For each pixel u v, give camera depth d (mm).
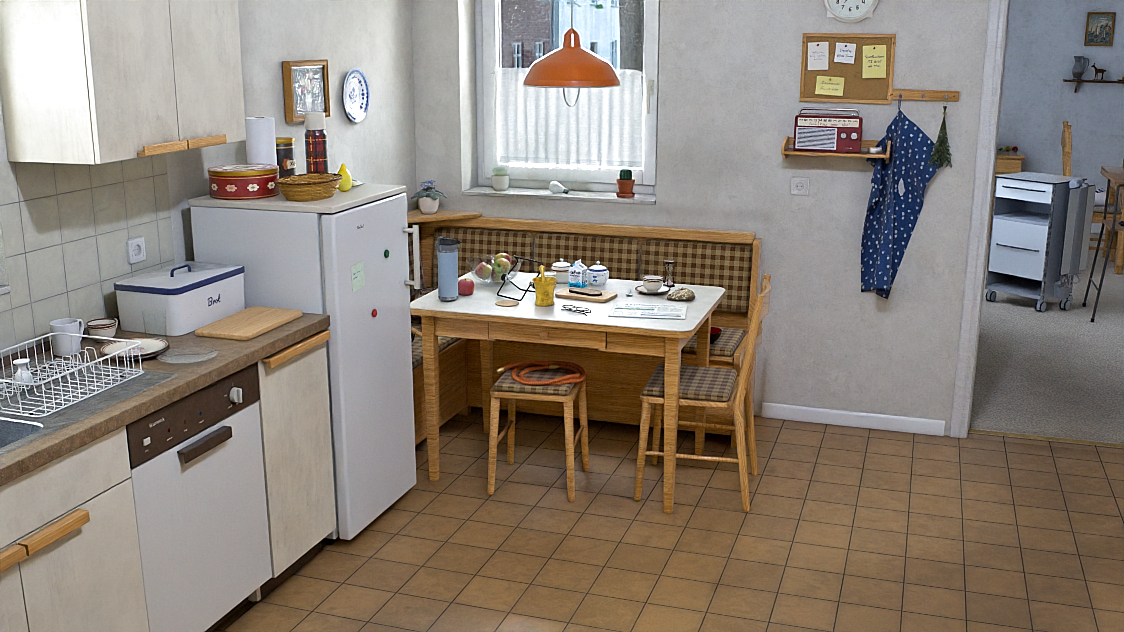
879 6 4723
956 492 4445
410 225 5447
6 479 2389
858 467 4706
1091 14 9843
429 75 5453
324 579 3731
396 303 4108
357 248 3788
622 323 4093
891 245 4797
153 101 3166
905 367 5065
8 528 2431
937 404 5059
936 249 4894
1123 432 5108
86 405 2795
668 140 5157
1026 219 7321
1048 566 3817
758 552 3936
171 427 2959
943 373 5016
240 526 3321
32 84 2990
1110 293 7879
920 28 4693
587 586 3693
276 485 3490
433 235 5632
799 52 4875
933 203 4851
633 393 5038
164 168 3737
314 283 3700
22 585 2485
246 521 3350
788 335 5202
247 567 3375
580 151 5445
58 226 3291
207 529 3161
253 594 3536
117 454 2762
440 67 5425
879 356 5090
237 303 3687
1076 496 4398
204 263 3746
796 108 4938
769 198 5074
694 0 4963
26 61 2978
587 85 4112
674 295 4432
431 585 3696
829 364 5174
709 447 4935
